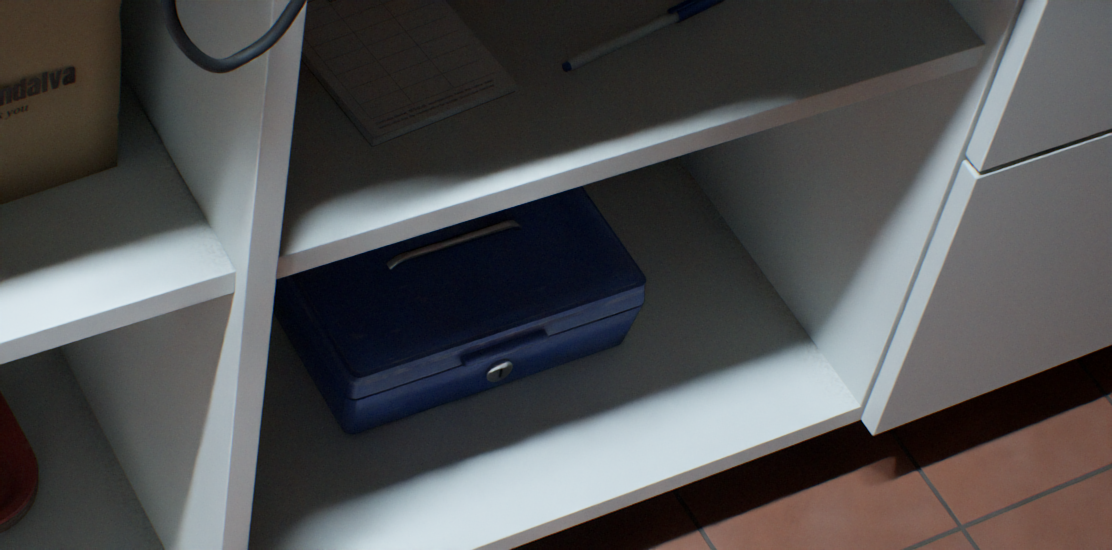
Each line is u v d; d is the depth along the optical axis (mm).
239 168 1420
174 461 1707
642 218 2072
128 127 1534
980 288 1886
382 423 1891
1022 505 2094
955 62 1698
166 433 1705
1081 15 1669
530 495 1876
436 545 1835
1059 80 1718
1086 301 1995
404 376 1850
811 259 1981
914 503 2079
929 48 1689
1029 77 1695
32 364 1883
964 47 1695
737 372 1982
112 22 1422
